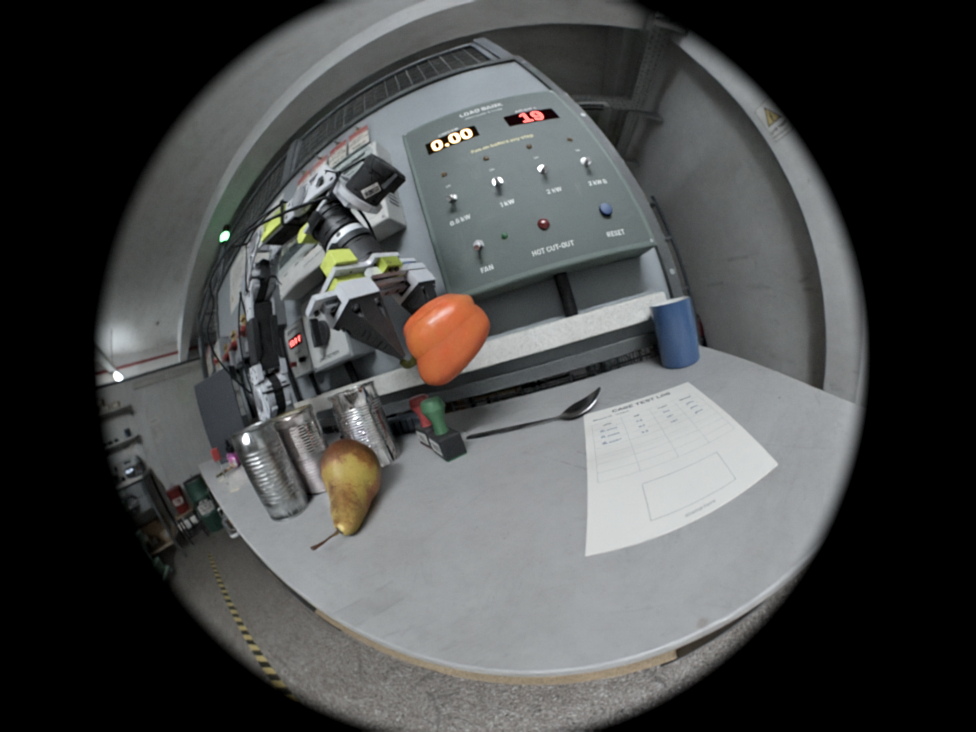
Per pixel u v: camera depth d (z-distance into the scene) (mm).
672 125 773
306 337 497
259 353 337
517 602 81
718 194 833
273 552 114
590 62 688
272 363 369
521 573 103
